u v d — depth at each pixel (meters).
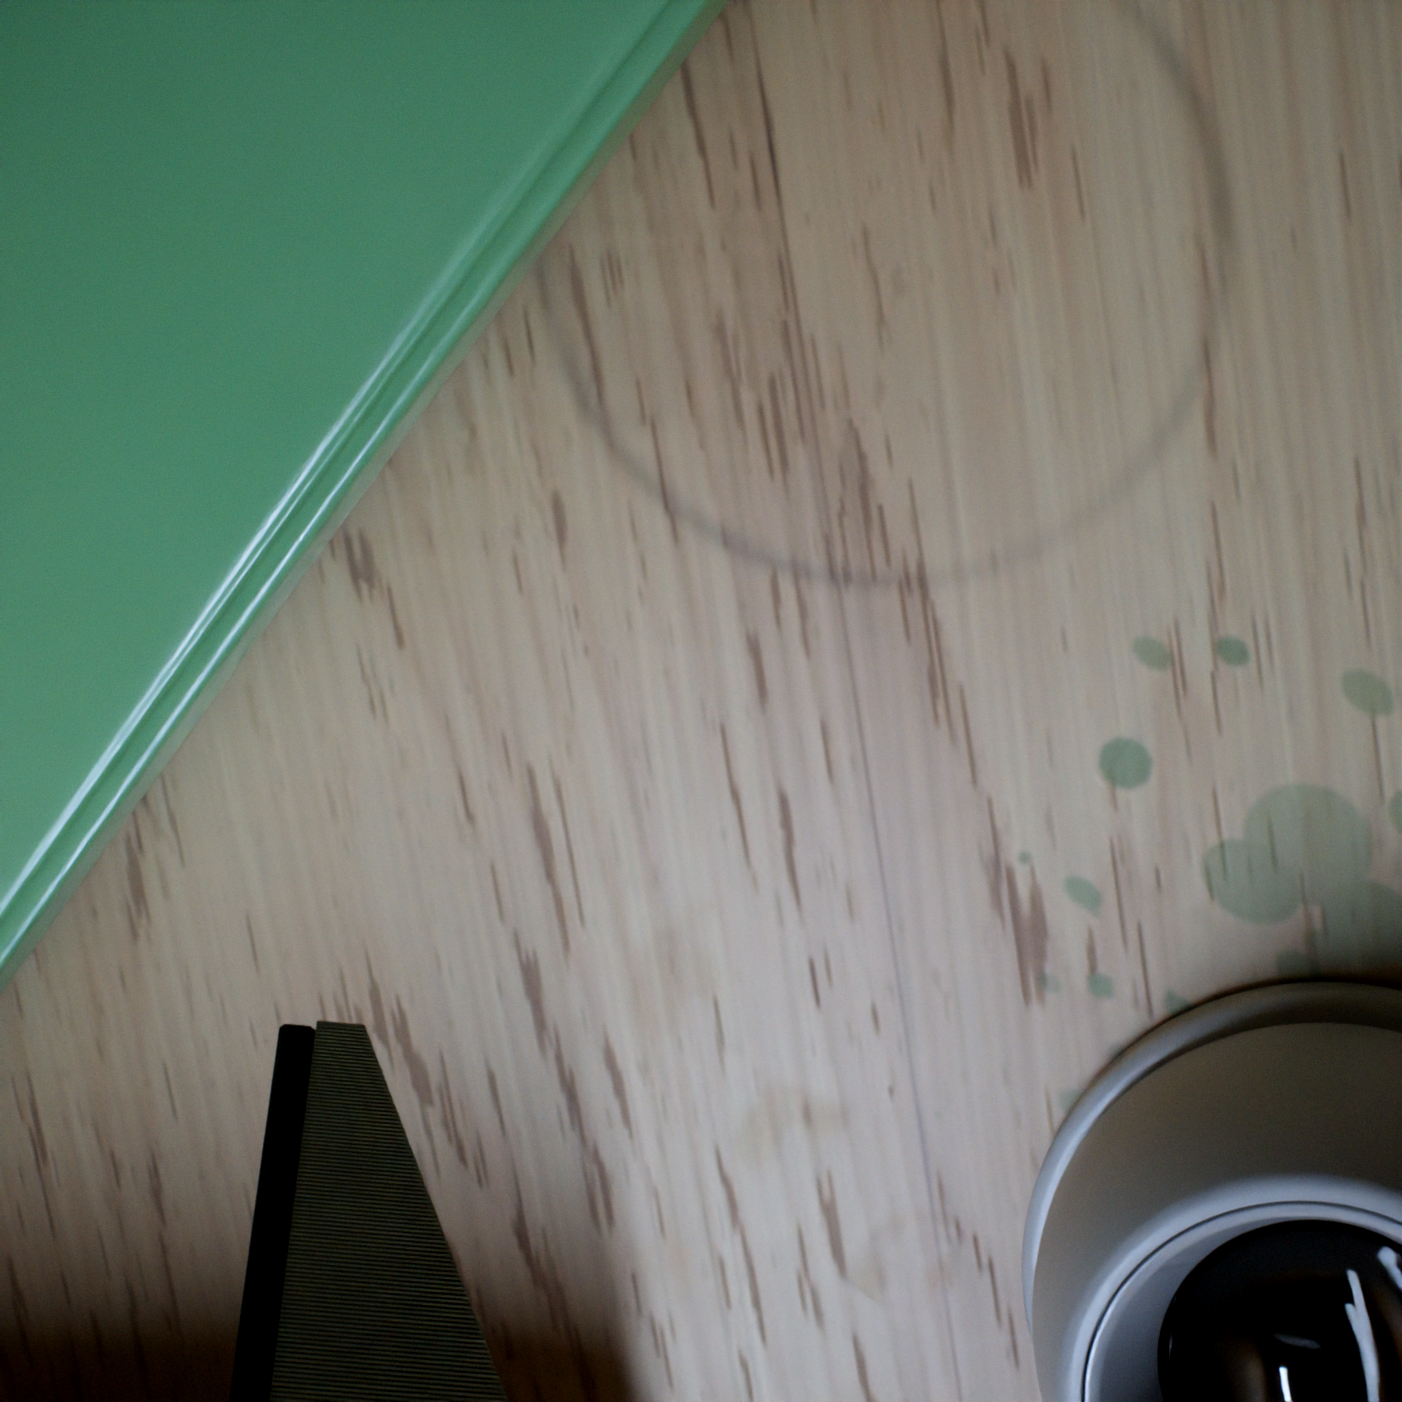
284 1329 0.151
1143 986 0.316
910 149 0.302
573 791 0.326
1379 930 0.309
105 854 0.341
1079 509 0.306
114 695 0.325
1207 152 0.295
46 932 0.346
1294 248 0.295
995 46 0.298
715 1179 0.333
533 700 0.325
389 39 0.301
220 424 0.315
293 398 0.313
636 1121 0.334
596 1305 0.340
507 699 0.326
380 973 0.337
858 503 0.312
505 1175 0.339
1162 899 0.314
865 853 0.320
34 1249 0.356
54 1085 0.350
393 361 0.309
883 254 0.305
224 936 0.340
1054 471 0.306
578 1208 0.338
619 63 0.297
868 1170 0.328
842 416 0.310
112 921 0.343
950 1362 0.331
